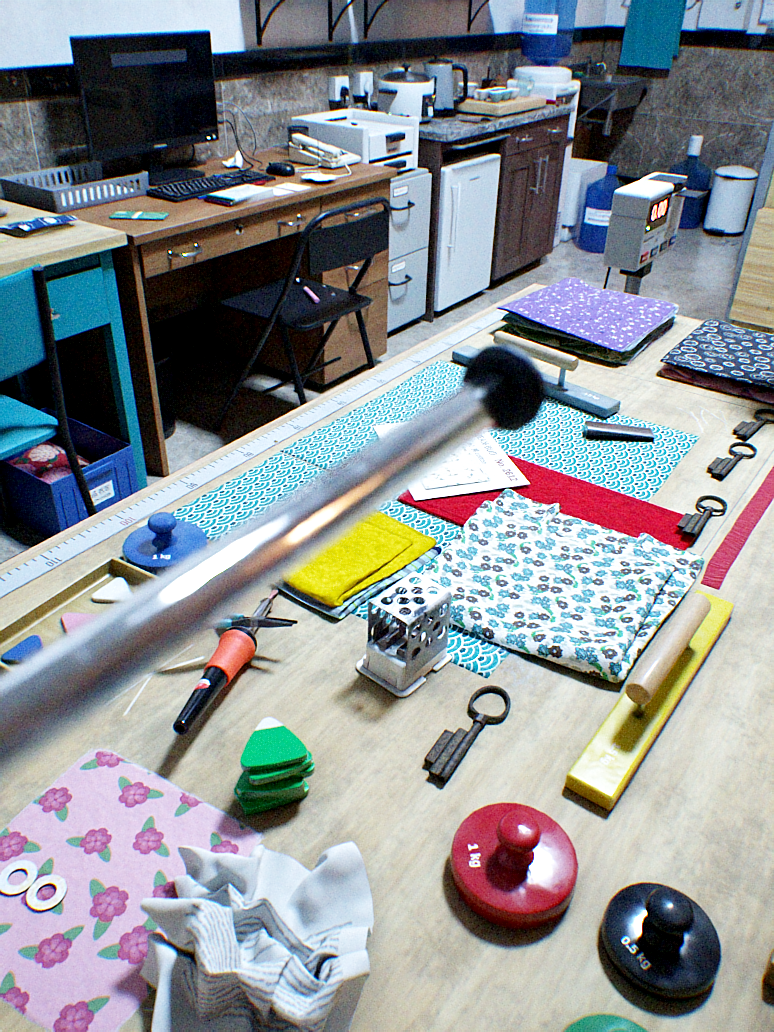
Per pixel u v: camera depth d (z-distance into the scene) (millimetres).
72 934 552
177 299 3087
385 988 527
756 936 561
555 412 1229
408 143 3309
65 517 2247
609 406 1210
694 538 960
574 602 843
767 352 1393
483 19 4230
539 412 195
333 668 768
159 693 737
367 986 528
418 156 3469
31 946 544
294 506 142
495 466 1075
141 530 910
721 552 935
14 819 625
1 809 632
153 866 595
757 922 570
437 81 3661
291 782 626
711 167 5315
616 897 566
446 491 1022
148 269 2267
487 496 1020
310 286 2775
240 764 673
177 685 746
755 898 585
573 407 1244
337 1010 504
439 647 763
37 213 2219
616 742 681
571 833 626
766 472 1093
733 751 696
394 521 963
